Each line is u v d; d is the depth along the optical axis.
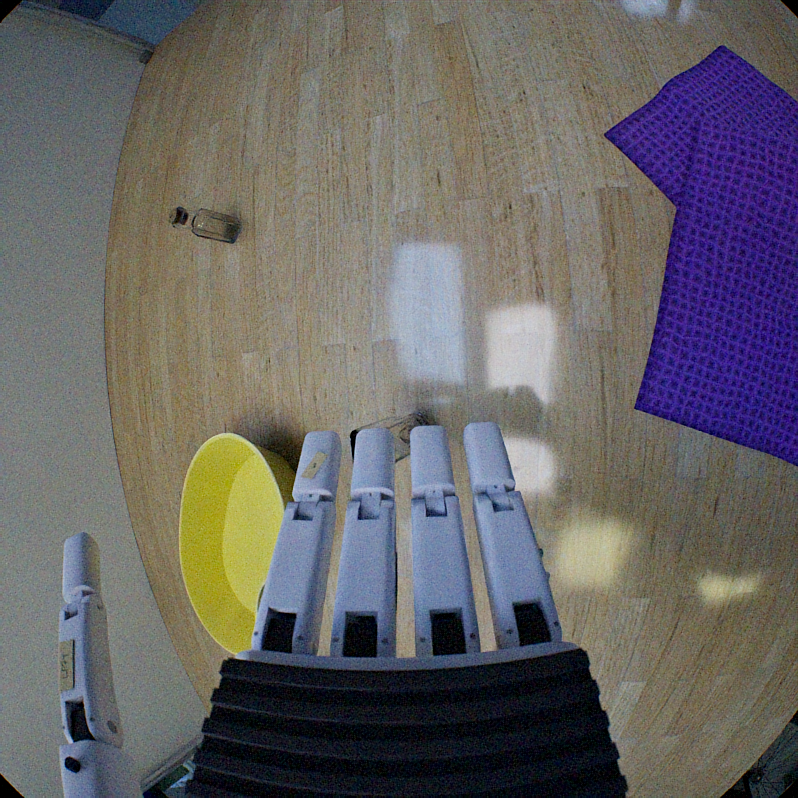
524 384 0.205
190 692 0.474
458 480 0.228
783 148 0.085
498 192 0.195
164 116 0.328
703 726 0.157
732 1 0.080
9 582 0.249
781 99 0.090
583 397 0.192
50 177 0.290
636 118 0.149
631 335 0.176
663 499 0.176
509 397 0.209
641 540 0.183
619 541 0.189
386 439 0.135
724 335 0.150
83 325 0.382
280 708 0.050
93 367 0.401
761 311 0.137
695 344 0.158
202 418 0.326
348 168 0.232
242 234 0.279
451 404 0.224
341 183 0.236
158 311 0.344
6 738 0.134
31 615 0.265
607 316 0.181
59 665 0.055
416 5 0.189
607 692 0.196
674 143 0.142
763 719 0.128
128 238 0.369
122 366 0.394
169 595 0.430
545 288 0.193
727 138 0.111
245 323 0.287
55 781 0.160
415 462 0.126
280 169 0.257
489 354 0.211
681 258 0.155
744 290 0.141
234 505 0.319
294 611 0.083
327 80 0.230
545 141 0.178
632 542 0.186
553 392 0.198
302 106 0.242
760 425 0.144
